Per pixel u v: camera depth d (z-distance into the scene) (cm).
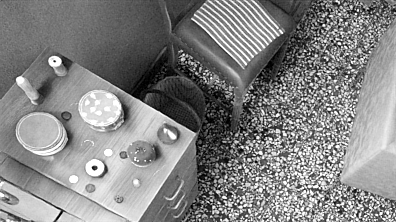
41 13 102.7
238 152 191.9
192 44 147.7
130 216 100.6
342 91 213.5
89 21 122.8
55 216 97.5
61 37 114.8
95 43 132.0
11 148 96.1
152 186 103.3
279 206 192.7
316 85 209.9
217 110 192.8
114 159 102.0
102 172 99.5
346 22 222.0
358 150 153.4
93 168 100.3
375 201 207.1
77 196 100.0
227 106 194.6
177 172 113.7
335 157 205.4
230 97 195.8
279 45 159.0
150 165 104.1
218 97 194.1
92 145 101.2
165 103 185.0
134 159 99.9
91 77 104.1
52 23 108.3
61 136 95.5
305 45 212.4
